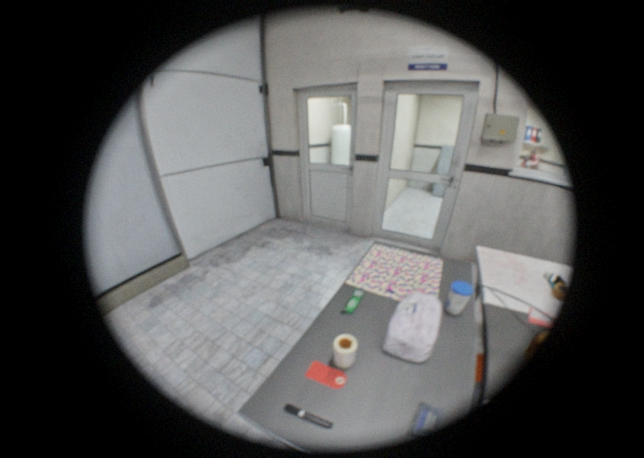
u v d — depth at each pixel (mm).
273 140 3206
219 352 1478
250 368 1379
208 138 2393
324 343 736
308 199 3557
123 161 1788
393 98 2328
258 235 3241
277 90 2803
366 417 507
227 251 2807
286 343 1582
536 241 2111
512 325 765
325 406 538
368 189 2834
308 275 2358
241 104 2640
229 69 2322
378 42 2003
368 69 2187
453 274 1095
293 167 3252
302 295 2072
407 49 1918
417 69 1972
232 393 1205
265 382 599
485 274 1086
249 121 2833
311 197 3524
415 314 697
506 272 1095
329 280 2282
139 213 2057
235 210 3033
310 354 695
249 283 2224
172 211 2245
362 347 720
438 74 1909
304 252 2799
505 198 2113
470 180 2216
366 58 2139
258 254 2748
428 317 688
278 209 3768
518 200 2055
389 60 2049
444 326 791
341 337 652
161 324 1665
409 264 1183
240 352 1491
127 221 1963
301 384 598
